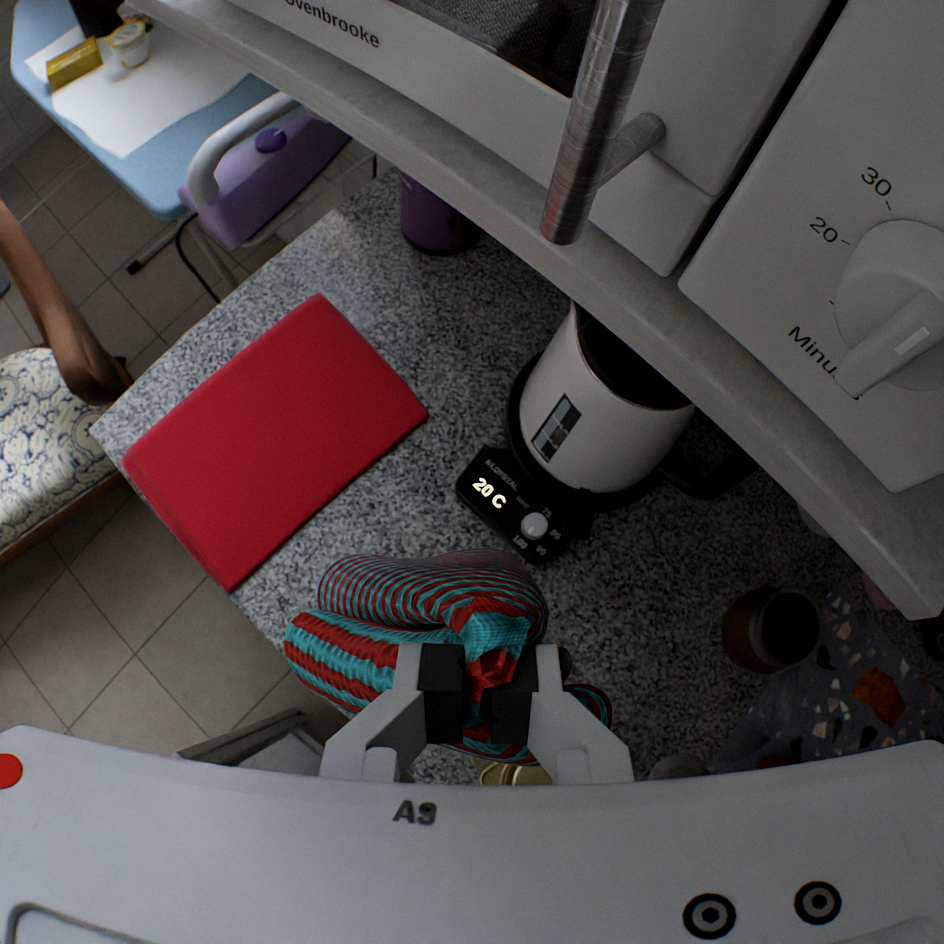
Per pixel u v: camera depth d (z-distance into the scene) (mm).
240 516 636
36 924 67
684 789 98
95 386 960
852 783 93
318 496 649
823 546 675
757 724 619
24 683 1379
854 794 91
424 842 90
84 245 1710
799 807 91
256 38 262
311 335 688
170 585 1483
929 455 175
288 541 639
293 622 288
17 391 1118
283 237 1726
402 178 627
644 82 154
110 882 76
